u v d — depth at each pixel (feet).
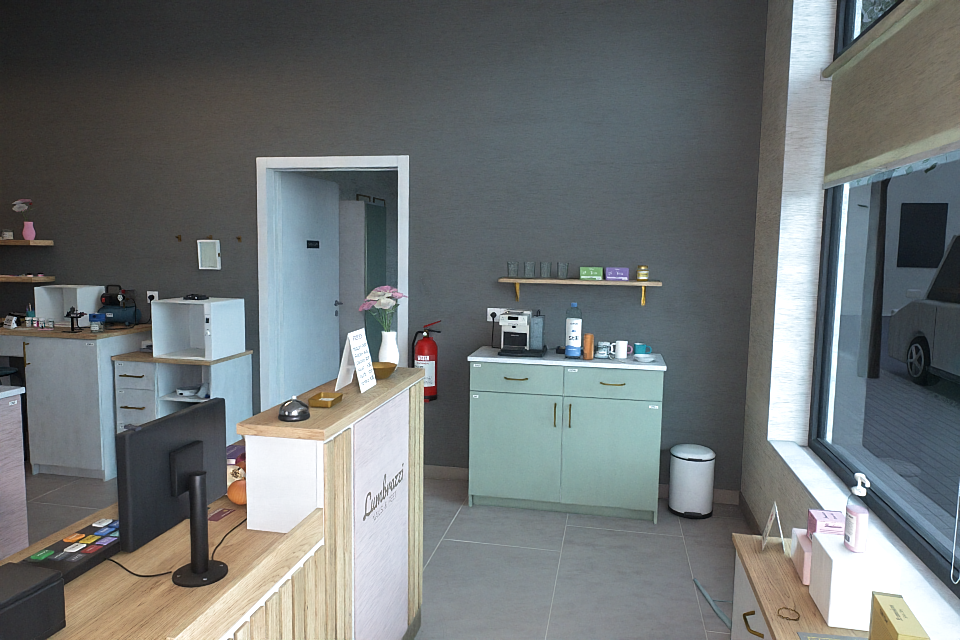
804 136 10.629
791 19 10.573
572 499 12.460
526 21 13.236
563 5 13.065
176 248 15.287
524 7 13.219
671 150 12.916
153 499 4.657
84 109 15.427
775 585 6.404
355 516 6.363
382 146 14.075
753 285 12.737
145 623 4.382
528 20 13.227
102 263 15.720
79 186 15.647
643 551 11.131
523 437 12.537
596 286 13.452
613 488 12.284
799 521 9.161
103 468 13.962
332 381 7.601
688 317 13.148
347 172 19.933
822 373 10.724
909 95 7.474
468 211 13.835
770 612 5.921
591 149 13.218
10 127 15.875
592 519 12.424
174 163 15.093
